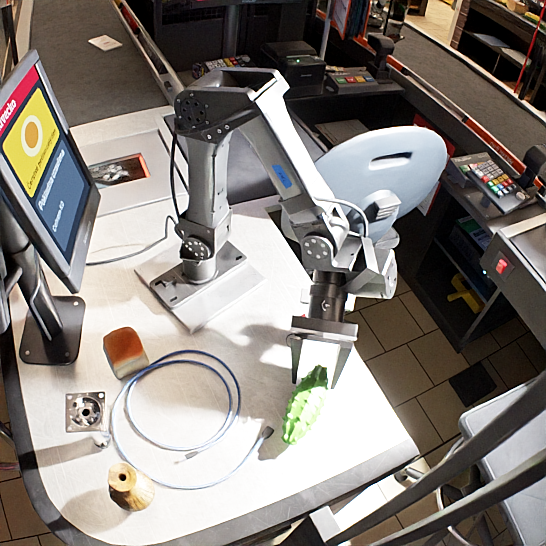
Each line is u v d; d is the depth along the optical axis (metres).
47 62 1.501
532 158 1.097
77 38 1.665
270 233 0.992
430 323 1.912
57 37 1.681
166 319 0.827
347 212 1.061
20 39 1.640
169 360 0.769
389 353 1.798
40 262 0.653
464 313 1.845
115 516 0.589
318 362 0.802
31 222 0.463
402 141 0.942
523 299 1.052
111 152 1.130
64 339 0.767
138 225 0.970
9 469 0.878
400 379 1.725
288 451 0.692
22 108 0.456
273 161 0.596
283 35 1.448
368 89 1.521
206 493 0.634
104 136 1.176
